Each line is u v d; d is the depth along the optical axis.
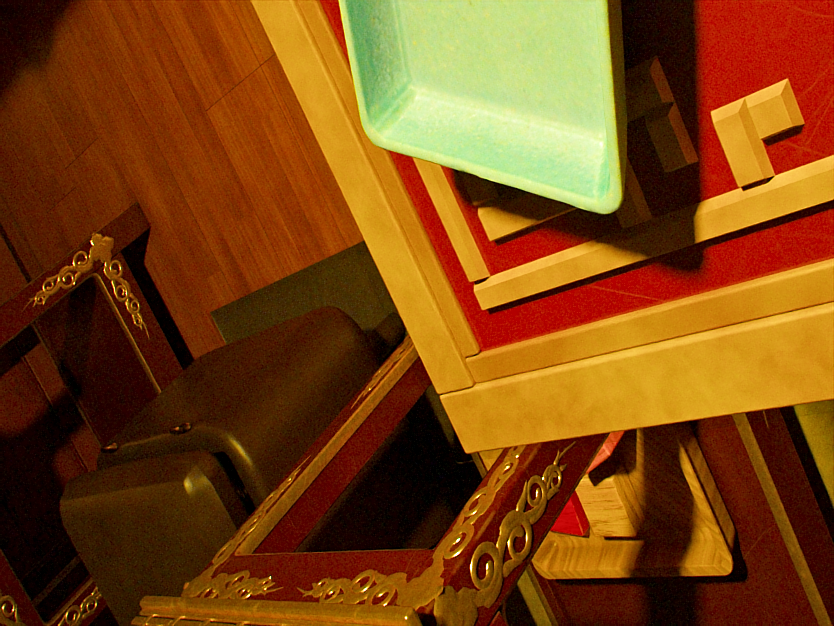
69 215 2.031
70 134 1.875
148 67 1.601
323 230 1.486
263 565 0.902
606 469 1.089
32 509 2.115
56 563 1.977
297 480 1.035
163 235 1.811
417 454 1.324
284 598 0.816
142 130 1.699
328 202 1.448
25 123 1.978
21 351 2.143
